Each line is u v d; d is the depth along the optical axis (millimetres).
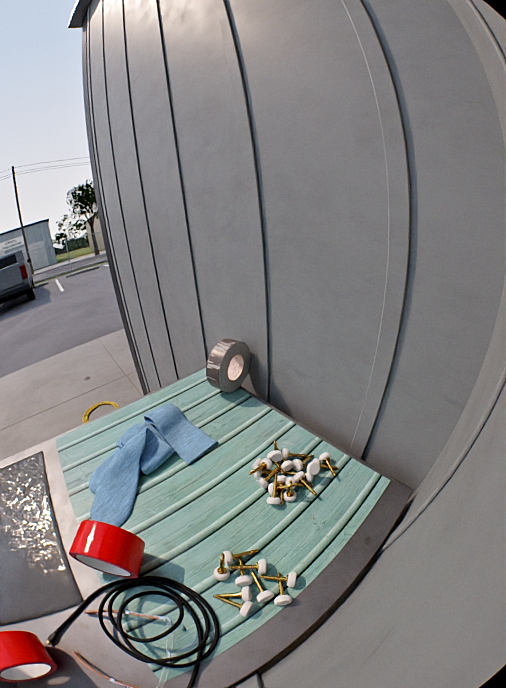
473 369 247
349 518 324
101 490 421
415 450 362
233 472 457
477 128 119
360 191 312
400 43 117
